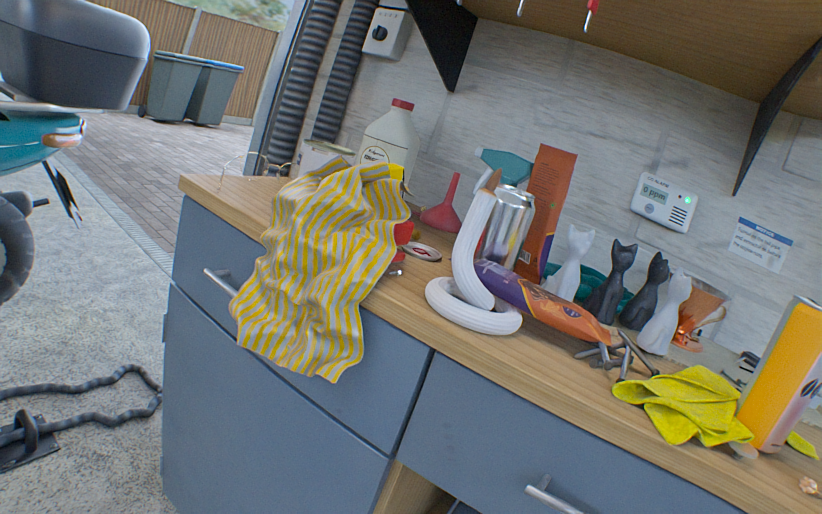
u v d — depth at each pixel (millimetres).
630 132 805
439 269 640
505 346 464
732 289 722
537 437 421
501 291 504
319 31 934
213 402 689
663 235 787
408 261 632
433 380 476
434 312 493
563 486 408
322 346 514
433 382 476
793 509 303
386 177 564
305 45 941
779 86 512
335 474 559
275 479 626
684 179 758
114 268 1879
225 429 680
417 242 738
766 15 398
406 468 544
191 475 771
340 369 486
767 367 372
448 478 474
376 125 925
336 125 1101
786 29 410
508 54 915
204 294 674
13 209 1148
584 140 853
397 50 1019
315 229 538
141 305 1703
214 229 648
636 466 370
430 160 1027
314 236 535
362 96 1107
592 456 393
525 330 522
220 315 655
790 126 646
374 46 1026
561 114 871
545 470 417
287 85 973
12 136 993
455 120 988
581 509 398
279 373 595
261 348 518
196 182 674
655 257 618
